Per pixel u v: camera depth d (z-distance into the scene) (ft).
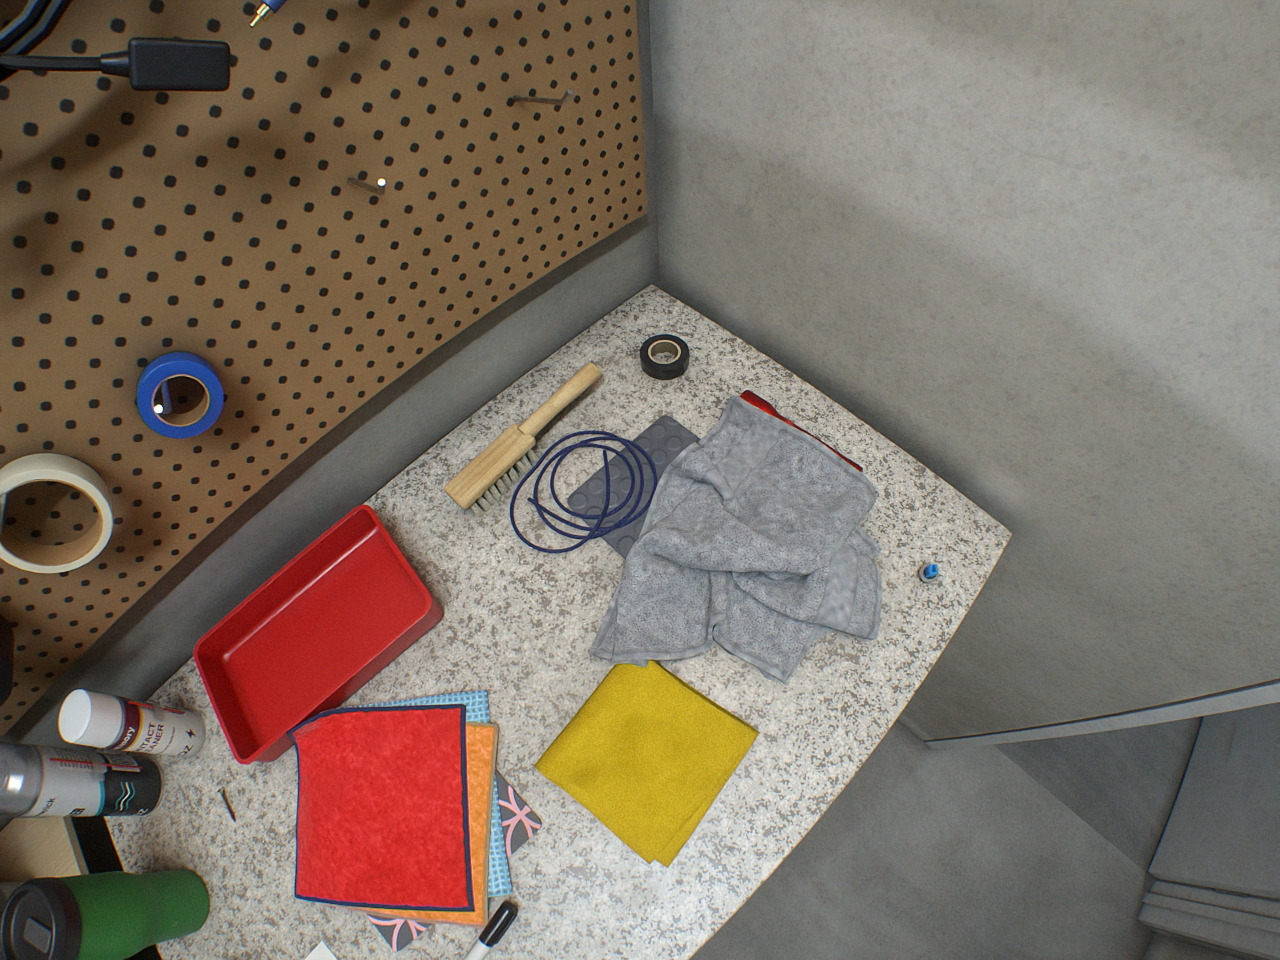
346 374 1.466
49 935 0.697
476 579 1.758
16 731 1.111
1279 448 0.872
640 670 1.513
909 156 1.224
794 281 1.880
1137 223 0.891
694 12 1.330
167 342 0.988
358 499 1.908
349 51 0.902
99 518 1.000
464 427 2.081
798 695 1.523
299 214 1.069
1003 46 0.859
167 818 1.313
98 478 0.961
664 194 2.048
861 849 3.518
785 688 1.536
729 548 1.565
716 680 1.562
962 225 1.248
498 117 1.289
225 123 0.815
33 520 0.898
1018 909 3.101
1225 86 0.594
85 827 1.525
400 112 1.087
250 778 1.406
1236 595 1.153
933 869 3.369
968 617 2.387
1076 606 1.761
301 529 1.760
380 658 1.538
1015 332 1.332
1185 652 1.419
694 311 2.345
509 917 1.190
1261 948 1.824
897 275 1.526
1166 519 1.249
